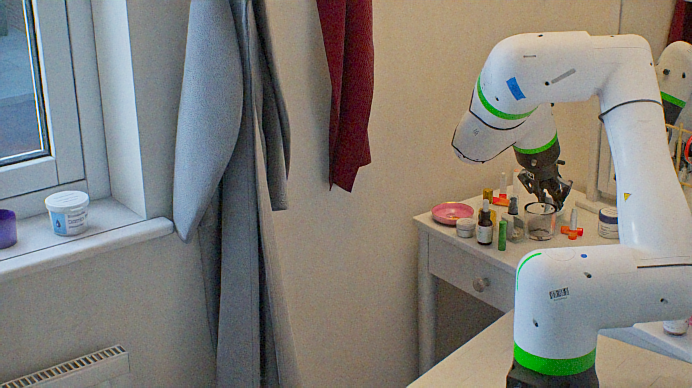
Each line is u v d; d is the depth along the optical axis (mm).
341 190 2570
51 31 2215
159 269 2341
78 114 2308
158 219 2285
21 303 2177
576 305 1799
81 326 2271
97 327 2294
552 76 1965
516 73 1960
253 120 2174
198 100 2151
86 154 2338
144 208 2280
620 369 1983
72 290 2235
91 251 2177
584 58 1967
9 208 2272
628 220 1888
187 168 2208
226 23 2107
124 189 2340
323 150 2505
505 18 2716
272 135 2283
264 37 2237
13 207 2277
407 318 2823
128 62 2174
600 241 2540
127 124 2248
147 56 2179
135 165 2265
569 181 2574
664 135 1947
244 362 2358
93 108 2317
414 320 2840
